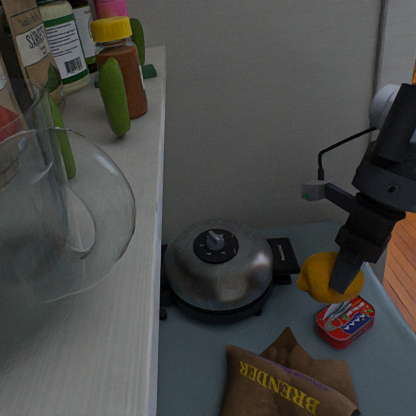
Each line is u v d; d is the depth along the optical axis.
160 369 0.614
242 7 0.678
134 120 0.376
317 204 0.873
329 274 0.503
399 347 0.587
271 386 0.499
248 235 0.723
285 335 0.591
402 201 0.452
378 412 0.513
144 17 0.687
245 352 0.555
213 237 0.695
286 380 0.492
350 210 0.512
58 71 0.427
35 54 0.376
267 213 0.886
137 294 0.175
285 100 0.758
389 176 0.457
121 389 0.136
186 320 0.690
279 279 0.691
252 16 0.685
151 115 0.381
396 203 0.454
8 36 0.465
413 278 1.617
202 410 0.549
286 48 0.711
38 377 0.146
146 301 0.171
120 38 0.341
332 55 0.716
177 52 0.716
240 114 0.772
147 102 0.387
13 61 0.558
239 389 0.529
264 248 0.697
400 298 1.540
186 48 0.712
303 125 0.783
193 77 0.738
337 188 0.537
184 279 0.658
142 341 0.153
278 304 0.691
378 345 0.595
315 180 0.556
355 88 0.745
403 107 0.430
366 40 0.703
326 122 0.779
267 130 0.788
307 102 0.760
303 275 0.532
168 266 0.700
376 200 0.476
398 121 0.433
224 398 0.539
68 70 0.480
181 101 0.761
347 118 0.775
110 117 0.319
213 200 0.870
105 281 0.185
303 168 0.830
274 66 0.727
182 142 0.803
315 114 0.771
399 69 0.711
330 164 0.825
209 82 0.742
